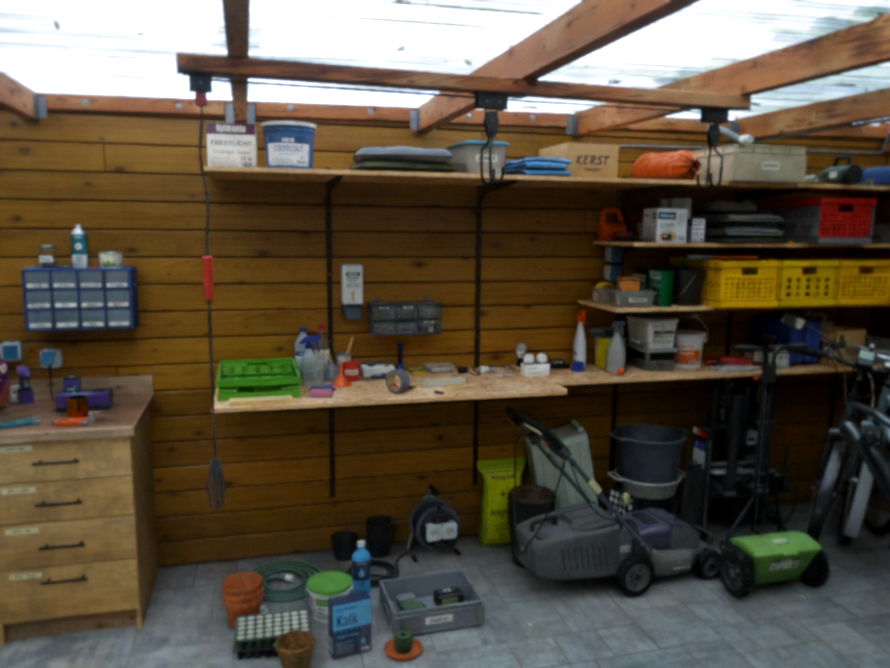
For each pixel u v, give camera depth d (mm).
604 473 4229
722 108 2605
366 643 2950
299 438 3743
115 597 3042
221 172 3002
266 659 2902
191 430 3598
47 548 2903
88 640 3020
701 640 3067
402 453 3896
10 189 3243
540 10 2019
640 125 3933
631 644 3033
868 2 2039
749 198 4073
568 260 3974
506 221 3852
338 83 2158
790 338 4000
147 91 3242
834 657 2955
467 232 3816
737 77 2633
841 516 4200
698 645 3030
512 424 4034
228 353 3589
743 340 4335
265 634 2913
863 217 3815
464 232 3812
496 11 2013
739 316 4303
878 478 3398
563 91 2371
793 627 3175
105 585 3025
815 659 2940
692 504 3925
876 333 4512
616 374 3774
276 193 3534
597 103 3591
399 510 3939
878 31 2068
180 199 3428
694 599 3406
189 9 2091
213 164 3129
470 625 3141
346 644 2912
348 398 3192
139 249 3415
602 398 4153
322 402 3115
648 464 3898
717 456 4410
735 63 2640
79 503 2909
